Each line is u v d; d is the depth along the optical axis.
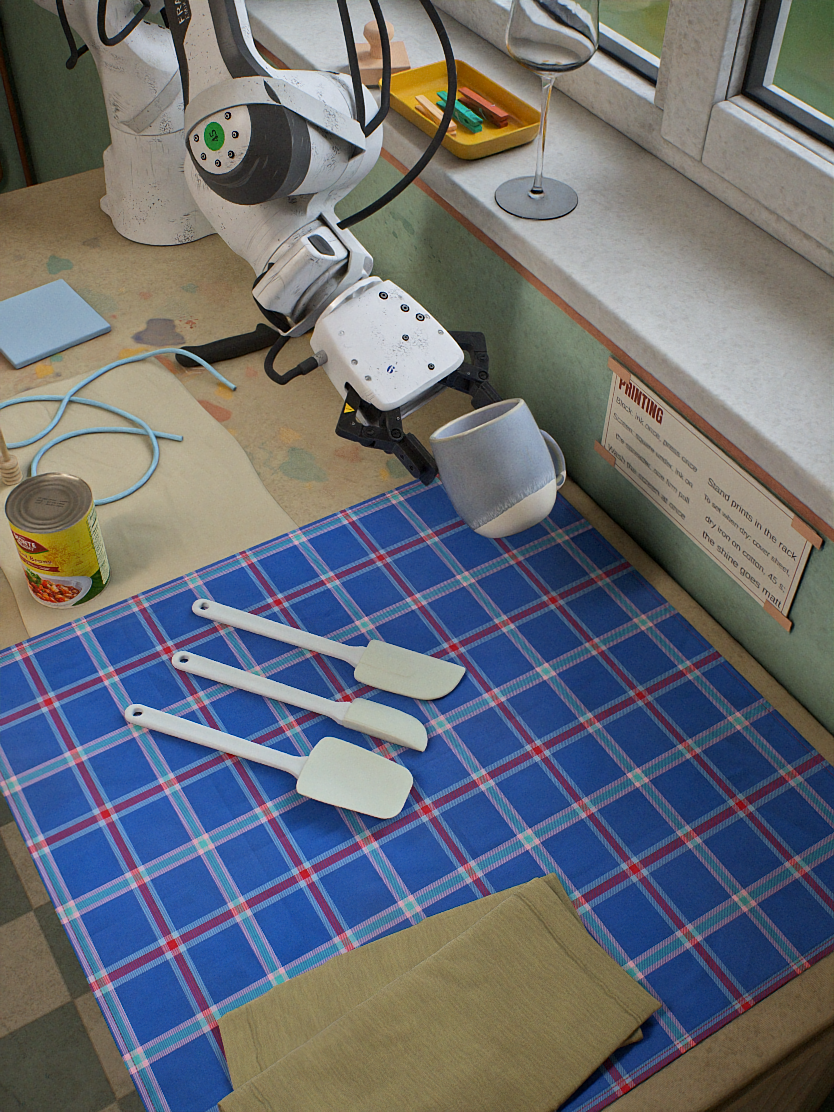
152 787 1.006
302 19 1.467
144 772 1.016
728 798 1.011
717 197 1.201
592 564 1.189
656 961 0.912
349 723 1.042
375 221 1.461
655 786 1.017
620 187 1.216
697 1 1.096
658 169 1.241
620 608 1.151
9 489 1.245
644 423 1.135
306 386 1.370
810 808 1.006
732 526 1.079
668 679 1.094
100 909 0.931
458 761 1.030
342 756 1.012
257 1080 0.829
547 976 0.892
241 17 0.927
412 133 1.282
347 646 1.101
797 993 0.899
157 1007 0.880
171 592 1.153
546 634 1.127
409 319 1.046
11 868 1.923
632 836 0.984
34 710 1.057
